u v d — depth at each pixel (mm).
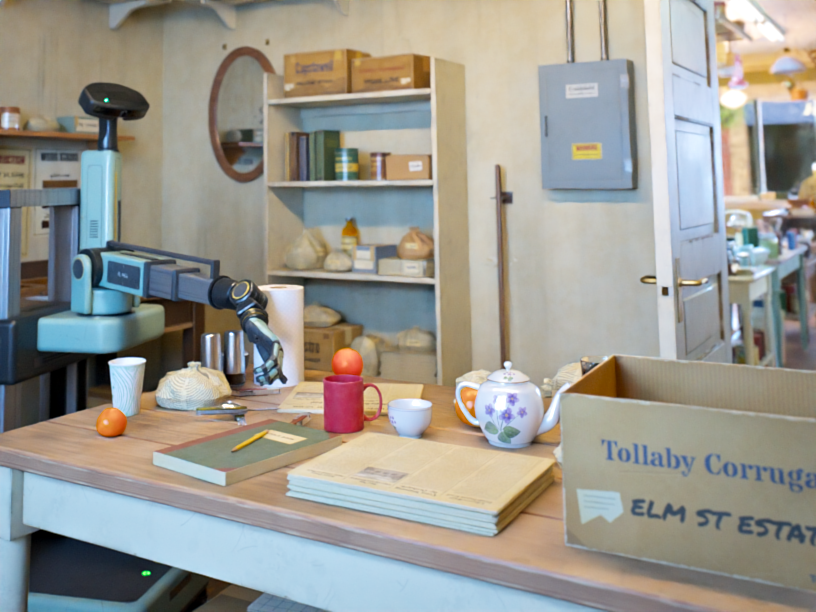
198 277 2285
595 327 3477
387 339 3946
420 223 3903
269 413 1968
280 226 4063
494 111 3761
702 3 3166
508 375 1722
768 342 5625
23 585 1756
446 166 3641
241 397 2119
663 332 2559
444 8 3919
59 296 2796
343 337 3852
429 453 1548
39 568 2486
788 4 9574
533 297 3615
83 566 2495
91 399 3893
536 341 3595
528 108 3684
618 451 1217
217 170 4519
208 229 4522
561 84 3521
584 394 1357
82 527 1667
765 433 1134
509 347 3652
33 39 4072
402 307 3919
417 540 1265
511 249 3678
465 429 1826
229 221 4455
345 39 4176
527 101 3689
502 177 3721
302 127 4256
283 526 1380
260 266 4335
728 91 11409
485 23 3812
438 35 3924
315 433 1724
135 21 4616
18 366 2410
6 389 2423
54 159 4125
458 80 3786
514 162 3698
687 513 1170
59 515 1700
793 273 7279
